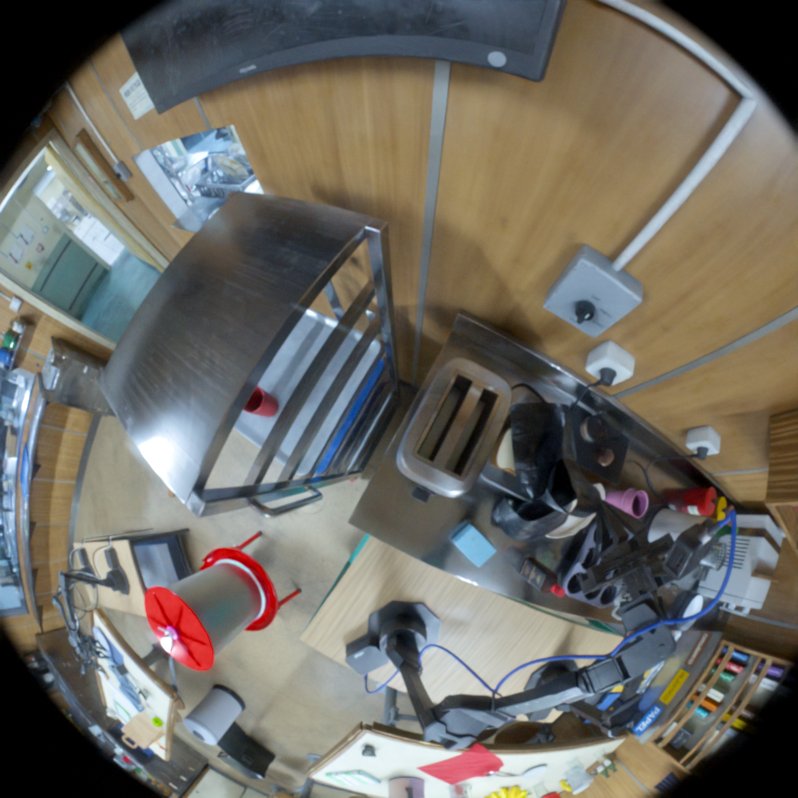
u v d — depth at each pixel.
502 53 0.088
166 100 0.144
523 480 0.567
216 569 0.883
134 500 1.355
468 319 0.635
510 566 0.575
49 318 0.703
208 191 0.902
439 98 0.204
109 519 1.278
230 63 0.110
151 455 0.231
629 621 0.161
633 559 0.225
